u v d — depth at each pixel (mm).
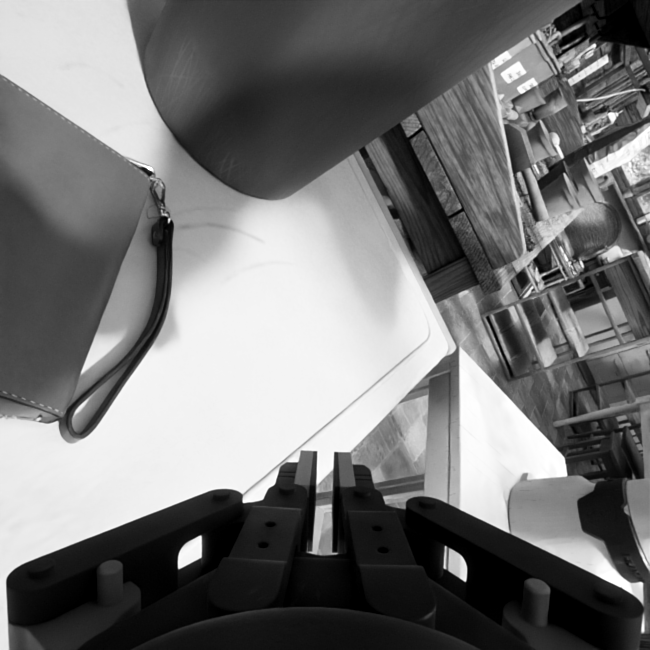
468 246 624
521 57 1034
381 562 88
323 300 399
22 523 188
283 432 312
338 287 424
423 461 1981
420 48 251
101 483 216
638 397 5014
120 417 234
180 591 87
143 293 270
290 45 253
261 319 335
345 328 409
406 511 125
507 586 98
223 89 288
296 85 273
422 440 2033
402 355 466
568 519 554
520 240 584
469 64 281
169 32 296
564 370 4338
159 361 262
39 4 287
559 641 84
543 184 1136
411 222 676
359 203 515
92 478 214
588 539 533
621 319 4460
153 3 372
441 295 676
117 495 220
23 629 84
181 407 262
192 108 309
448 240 654
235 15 254
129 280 266
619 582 544
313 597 86
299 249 400
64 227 225
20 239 207
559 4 250
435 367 681
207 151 330
